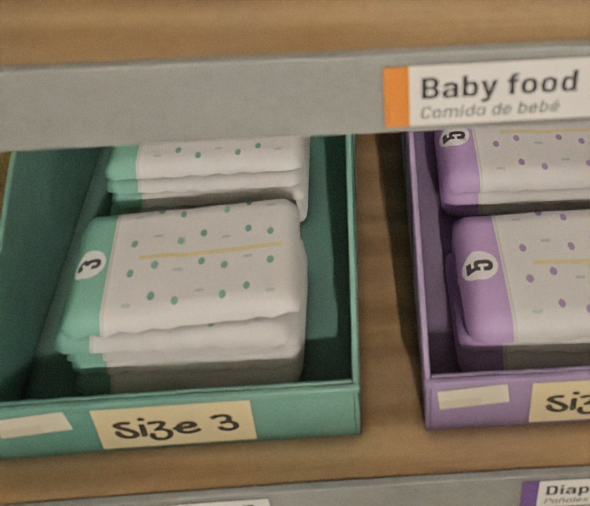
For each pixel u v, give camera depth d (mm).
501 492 621
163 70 383
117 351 630
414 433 639
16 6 425
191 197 766
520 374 602
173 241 674
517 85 399
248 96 395
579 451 627
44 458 629
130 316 624
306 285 734
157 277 647
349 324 709
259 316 637
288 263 658
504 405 626
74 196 796
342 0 425
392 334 706
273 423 623
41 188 718
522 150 790
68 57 391
